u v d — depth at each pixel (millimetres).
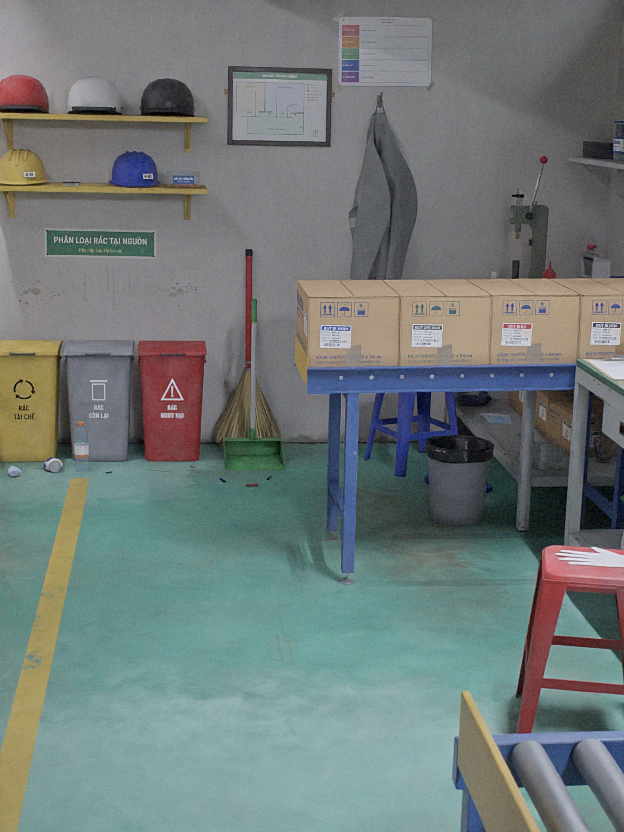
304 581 4510
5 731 3398
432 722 3502
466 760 1841
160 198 6032
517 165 6170
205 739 3380
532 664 3346
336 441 4843
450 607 4307
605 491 5654
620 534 4441
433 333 4369
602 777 1806
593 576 3303
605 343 4439
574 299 4398
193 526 5064
